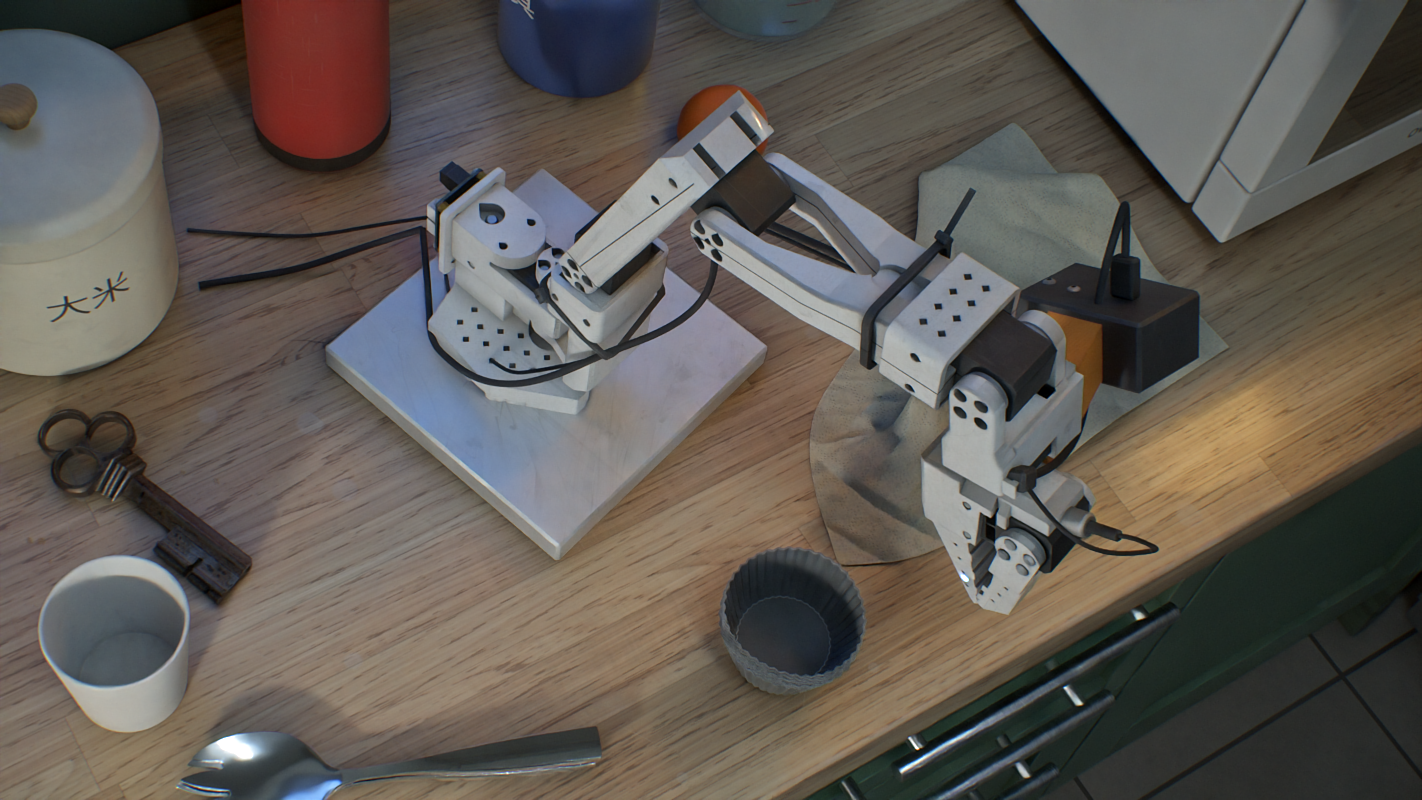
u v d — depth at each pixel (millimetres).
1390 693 2007
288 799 955
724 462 1081
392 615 1013
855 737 1010
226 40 1184
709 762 994
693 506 1065
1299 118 1082
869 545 1064
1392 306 1189
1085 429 1110
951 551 918
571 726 995
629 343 988
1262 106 1096
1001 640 1047
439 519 1043
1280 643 1800
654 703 1006
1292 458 1126
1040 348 809
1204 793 1929
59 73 996
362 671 996
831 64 1230
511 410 1061
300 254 1115
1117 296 880
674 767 991
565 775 982
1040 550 855
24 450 1035
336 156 1131
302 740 975
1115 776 1927
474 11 1217
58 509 1020
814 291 832
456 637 1012
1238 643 1723
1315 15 1033
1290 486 1117
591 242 927
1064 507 851
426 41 1201
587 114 1188
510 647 1012
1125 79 1191
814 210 871
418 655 1004
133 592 959
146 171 982
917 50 1244
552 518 1032
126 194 973
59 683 975
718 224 850
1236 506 1106
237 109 1159
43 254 963
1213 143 1145
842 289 831
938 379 806
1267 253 1197
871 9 1257
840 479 1080
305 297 1101
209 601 1005
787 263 839
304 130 1109
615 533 1052
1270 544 1406
